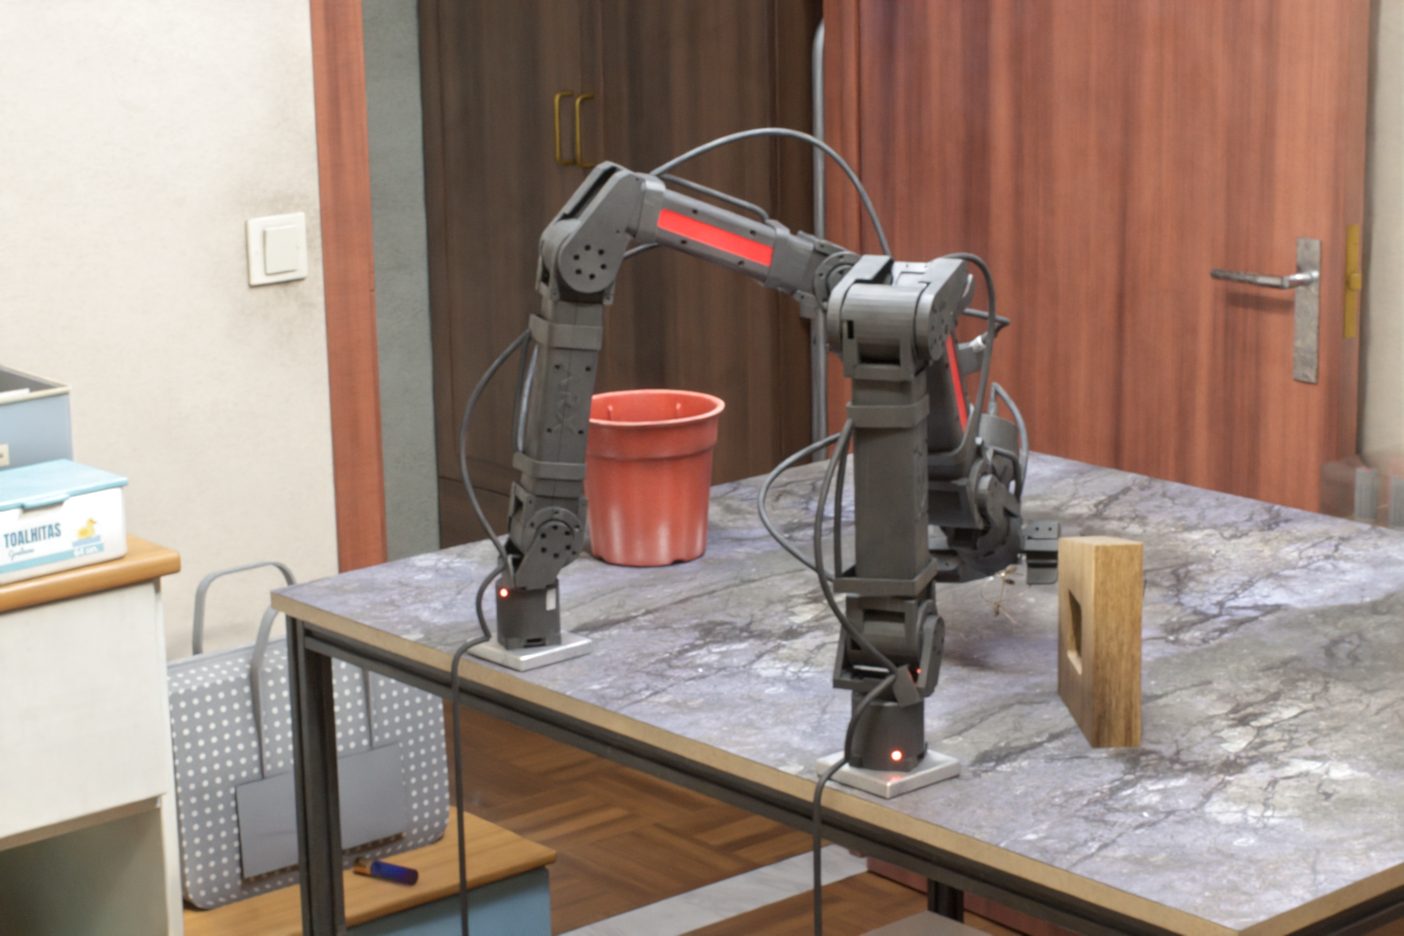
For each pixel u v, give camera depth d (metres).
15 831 3.049
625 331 5.278
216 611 3.762
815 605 3.003
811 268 2.836
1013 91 4.063
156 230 3.616
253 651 3.467
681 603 3.020
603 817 4.844
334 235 3.774
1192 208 3.848
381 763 3.594
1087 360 4.038
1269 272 3.765
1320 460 3.751
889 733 2.471
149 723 3.130
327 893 3.164
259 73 3.672
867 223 4.337
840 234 4.457
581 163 5.236
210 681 3.447
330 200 3.761
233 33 3.639
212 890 3.473
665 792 4.952
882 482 2.443
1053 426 4.109
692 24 4.999
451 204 5.620
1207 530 3.251
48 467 3.120
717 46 4.959
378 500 3.886
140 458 3.655
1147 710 2.663
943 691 2.727
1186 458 3.927
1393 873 2.293
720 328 5.075
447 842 3.675
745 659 2.833
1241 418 3.842
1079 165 3.990
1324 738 2.580
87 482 3.053
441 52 5.563
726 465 5.124
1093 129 3.960
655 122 5.117
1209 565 3.116
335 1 3.717
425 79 5.612
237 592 3.778
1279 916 2.204
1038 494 3.418
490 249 5.548
